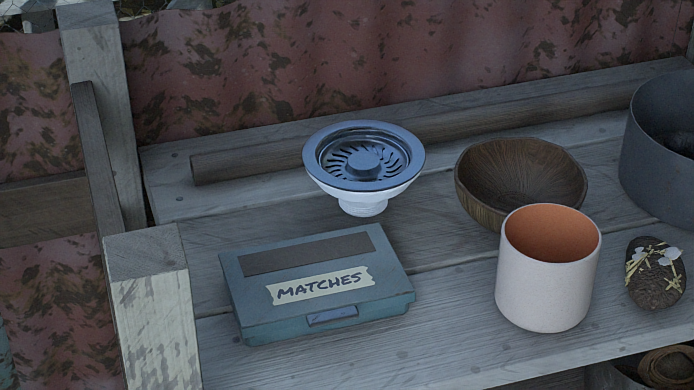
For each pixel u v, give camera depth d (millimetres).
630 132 1004
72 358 1267
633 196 1015
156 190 1037
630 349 886
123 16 3851
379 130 1020
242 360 857
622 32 1214
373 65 1139
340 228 991
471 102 1163
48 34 1008
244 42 1087
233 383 838
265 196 1029
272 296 873
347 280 889
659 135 1105
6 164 1082
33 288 1182
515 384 1259
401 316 897
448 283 930
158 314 708
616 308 905
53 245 1163
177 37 1061
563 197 986
